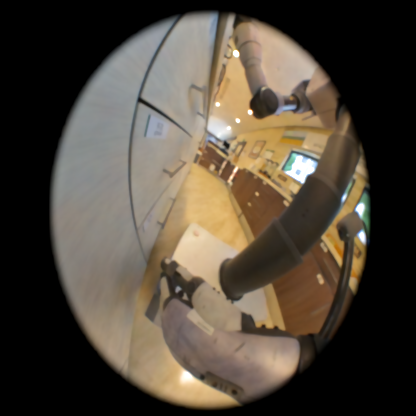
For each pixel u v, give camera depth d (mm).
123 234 93
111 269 57
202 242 405
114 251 68
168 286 103
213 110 3394
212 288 92
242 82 982
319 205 81
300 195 138
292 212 152
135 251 150
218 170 3303
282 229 161
